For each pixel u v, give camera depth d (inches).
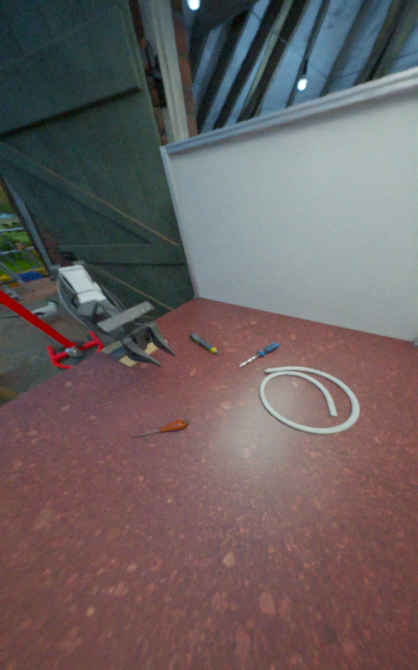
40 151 32.80
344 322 28.68
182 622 9.88
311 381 21.26
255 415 18.82
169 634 9.64
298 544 11.74
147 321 70.62
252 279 31.29
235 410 19.44
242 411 19.28
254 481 14.50
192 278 38.01
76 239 47.64
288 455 15.74
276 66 73.04
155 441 17.54
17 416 20.95
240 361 25.14
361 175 16.43
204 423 18.57
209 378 23.18
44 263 106.85
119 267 51.55
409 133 13.70
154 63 22.33
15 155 33.90
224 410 19.54
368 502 13.03
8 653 9.57
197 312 37.07
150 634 9.68
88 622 10.11
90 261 51.86
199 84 68.01
